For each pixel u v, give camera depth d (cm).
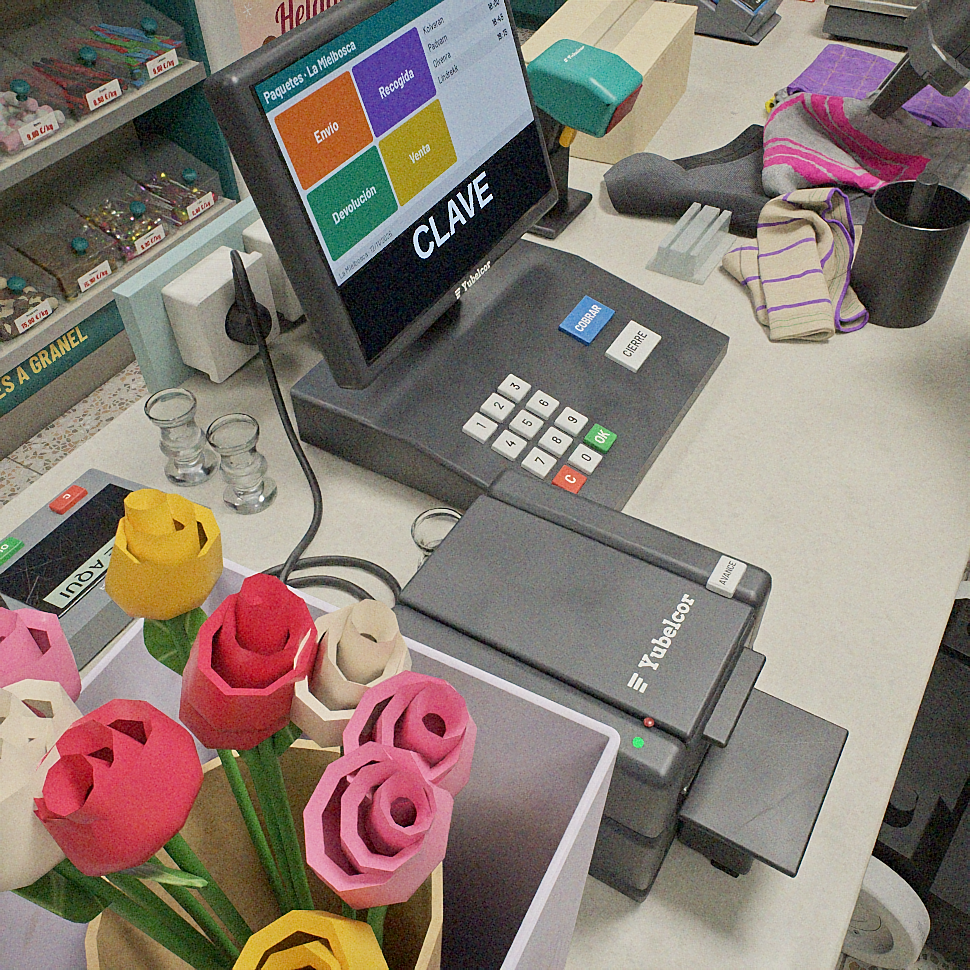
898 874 127.5
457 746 19.3
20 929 29.6
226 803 31.9
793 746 52.1
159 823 18.8
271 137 58.7
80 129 194.0
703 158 110.1
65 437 214.4
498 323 80.3
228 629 20.4
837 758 51.6
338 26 62.0
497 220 78.0
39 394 212.0
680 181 101.4
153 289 78.4
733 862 53.0
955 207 85.3
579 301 83.3
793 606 66.9
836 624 65.8
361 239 65.8
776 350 86.3
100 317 219.2
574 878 29.1
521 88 78.4
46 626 22.8
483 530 54.0
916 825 126.9
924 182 78.4
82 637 63.5
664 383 79.2
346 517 73.8
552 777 30.2
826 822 56.3
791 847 48.3
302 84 60.0
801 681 62.8
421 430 71.6
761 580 51.0
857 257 87.5
